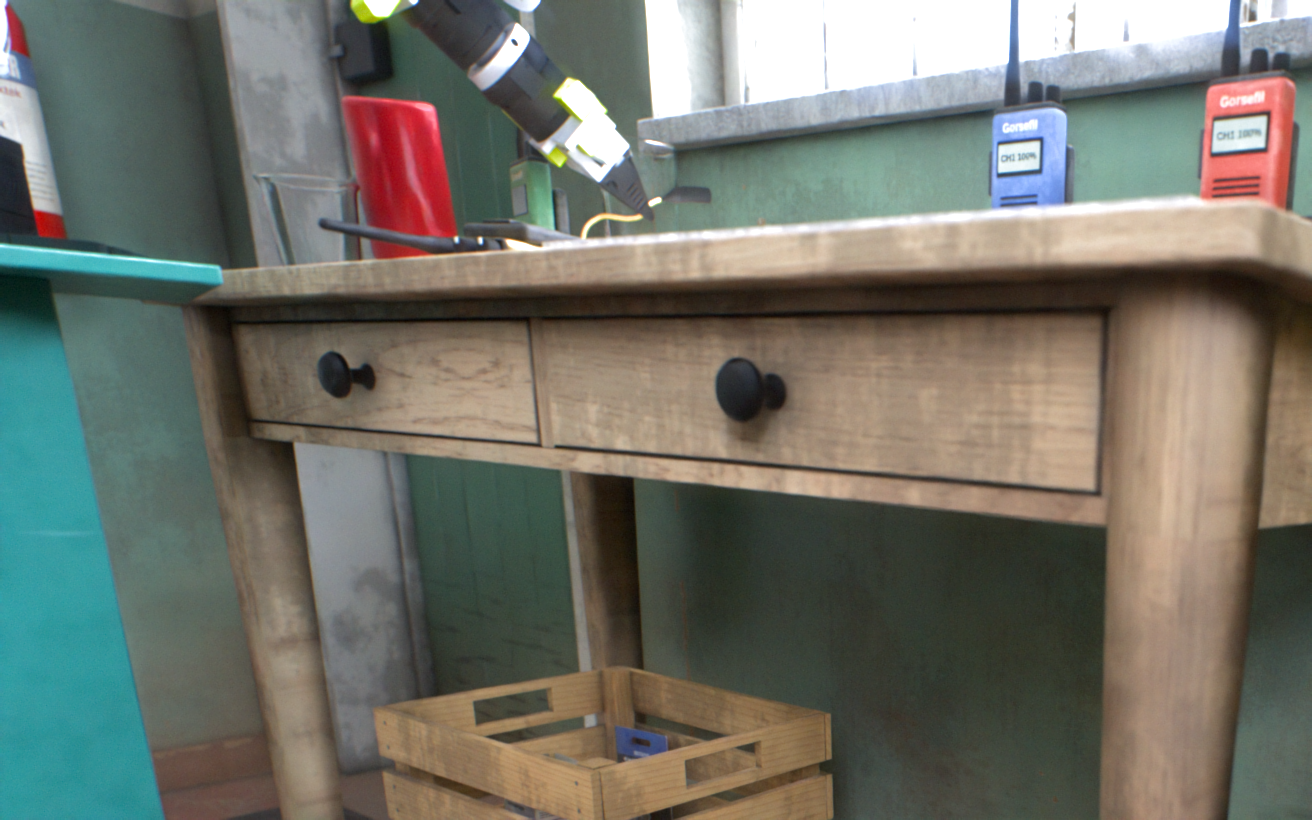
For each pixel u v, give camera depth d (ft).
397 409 2.894
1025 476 1.861
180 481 6.409
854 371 2.015
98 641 2.675
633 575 4.579
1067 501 1.834
